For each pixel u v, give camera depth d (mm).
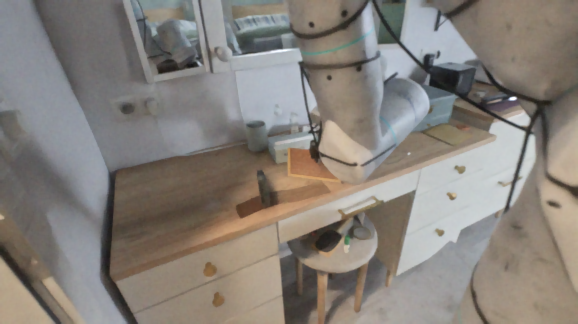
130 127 918
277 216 737
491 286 289
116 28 787
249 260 772
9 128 387
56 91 664
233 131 1088
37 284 382
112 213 842
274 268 836
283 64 1057
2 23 491
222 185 855
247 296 838
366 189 864
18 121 391
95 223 670
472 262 567
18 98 471
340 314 1266
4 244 344
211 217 735
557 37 219
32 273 372
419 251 1232
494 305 287
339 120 420
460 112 1204
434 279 537
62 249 435
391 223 1166
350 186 829
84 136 784
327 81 383
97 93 836
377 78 394
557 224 201
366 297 1331
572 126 194
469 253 586
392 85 514
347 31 338
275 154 935
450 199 1089
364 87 385
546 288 237
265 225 732
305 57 382
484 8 238
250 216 734
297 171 872
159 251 644
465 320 337
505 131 1178
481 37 255
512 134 1218
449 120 1204
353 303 1308
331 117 425
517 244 251
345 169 469
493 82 293
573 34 216
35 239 370
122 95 863
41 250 377
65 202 537
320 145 484
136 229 707
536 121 277
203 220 727
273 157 973
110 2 757
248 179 878
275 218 737
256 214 739
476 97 1290
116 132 906
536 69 243
